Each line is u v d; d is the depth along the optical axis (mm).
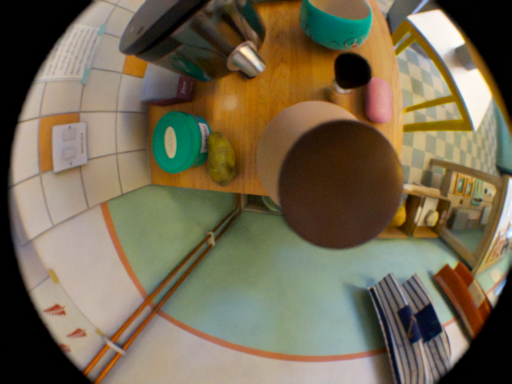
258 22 113
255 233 922
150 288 361
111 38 102
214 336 320
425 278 412
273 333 348
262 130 278
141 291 321
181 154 259
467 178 512
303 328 360
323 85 228
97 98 156
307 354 268
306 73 227
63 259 104
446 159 770
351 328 326
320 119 72
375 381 113
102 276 202
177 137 251
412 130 480
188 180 345
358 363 197
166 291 434
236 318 397
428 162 854
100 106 172
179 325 329
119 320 203
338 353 251
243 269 631
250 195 1311
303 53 213
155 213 413
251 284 551
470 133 535
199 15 64
